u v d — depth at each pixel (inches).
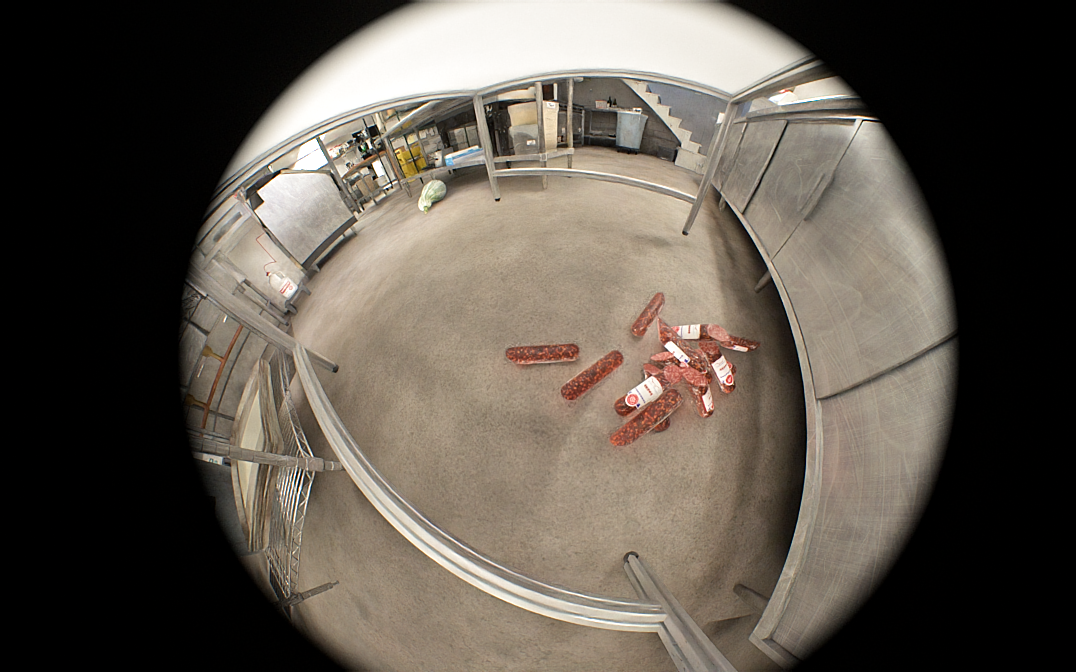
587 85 66.99
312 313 25.67
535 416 17.07
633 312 22.43
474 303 23.22
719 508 12.23
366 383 17.91
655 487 13.95
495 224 33.38
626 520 12.71
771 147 13.21
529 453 15.56
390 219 46.59
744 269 28.88
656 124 83.19
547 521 12.81
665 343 17.01
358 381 17.96
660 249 29.16
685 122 72.14
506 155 37.08
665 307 22.93
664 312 22.55
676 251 29.25
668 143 93.92
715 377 18.58
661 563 10.32
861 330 5.36
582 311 22.41
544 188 43.22
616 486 14.20
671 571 9.74
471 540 11.45
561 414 17.17
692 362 15.43
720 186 40.54
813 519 4.88
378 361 19.40
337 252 42.40
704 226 36.34
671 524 12.16
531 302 23.07
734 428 15.85
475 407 17.31
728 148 31.52
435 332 21.29
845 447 5.18
